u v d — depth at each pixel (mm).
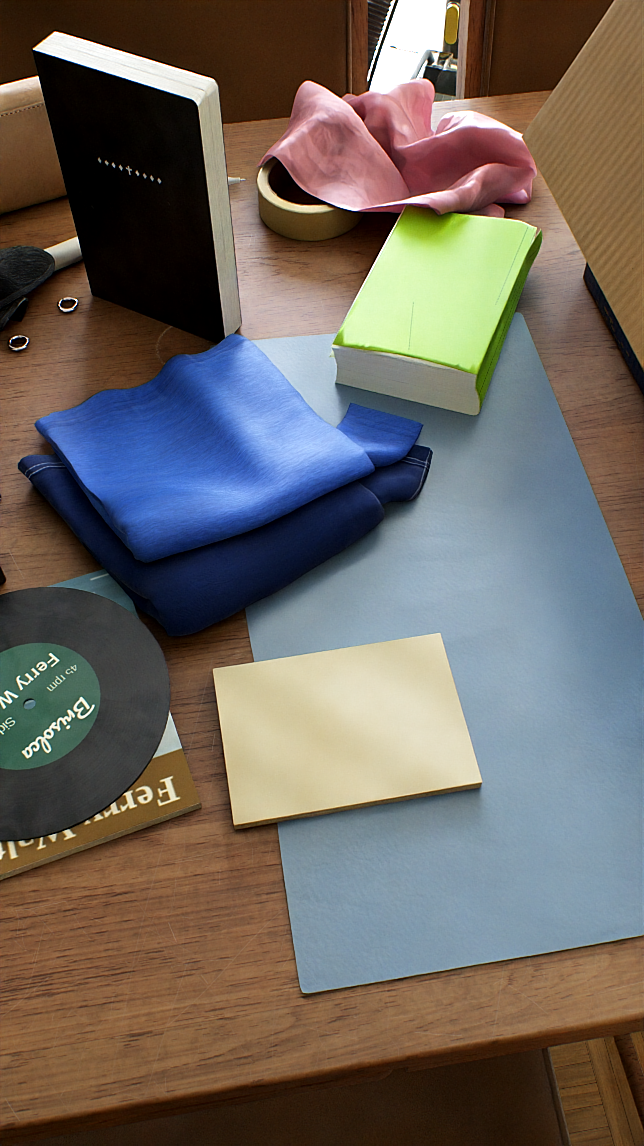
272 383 781
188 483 709
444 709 644
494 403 800
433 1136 779
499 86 1082
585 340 840
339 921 580
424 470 756
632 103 653
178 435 757
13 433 792
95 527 710
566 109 708
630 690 659
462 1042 545
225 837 610
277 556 690
